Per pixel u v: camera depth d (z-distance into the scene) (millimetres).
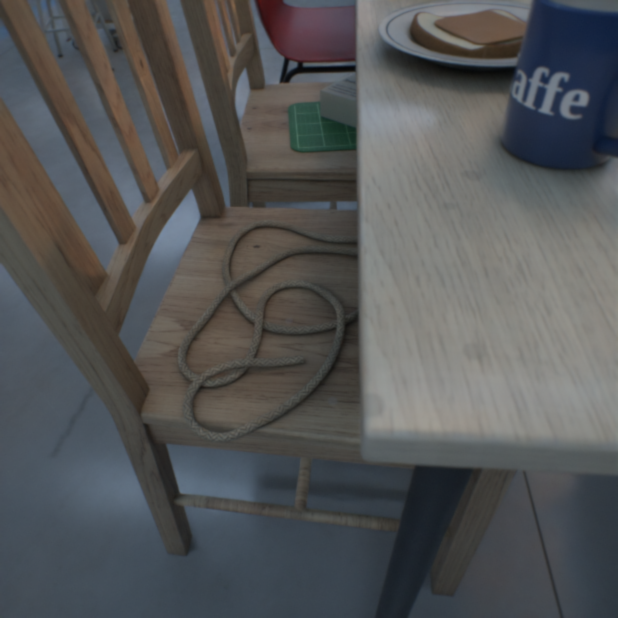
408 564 476
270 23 1400
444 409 205
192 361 591
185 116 687
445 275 264
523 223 294
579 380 213
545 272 263
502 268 266
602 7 324
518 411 204
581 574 822
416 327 238
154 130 645
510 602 797
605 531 869
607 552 845
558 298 249
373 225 297
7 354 1207
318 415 533
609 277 258
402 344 231
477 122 388
